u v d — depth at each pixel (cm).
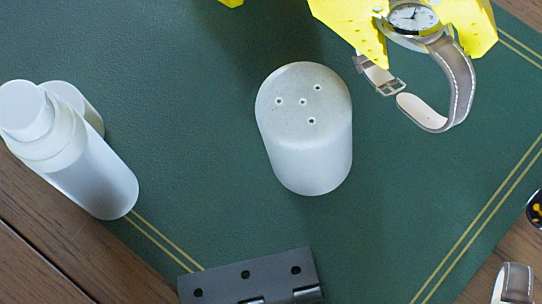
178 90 52.9
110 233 50.9
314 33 53.1
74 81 53.7
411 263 48.7
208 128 52.0
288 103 41.9
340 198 50.1
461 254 48.6
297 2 53.8
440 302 48.0
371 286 48.6
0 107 37.2
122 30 54.3
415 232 49.2
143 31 54.2
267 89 42.4
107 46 54.1
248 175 51.0
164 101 52.8
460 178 49.8
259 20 53.7
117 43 54.1
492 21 41.3
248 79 52.7
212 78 52.9
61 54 54.3
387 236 49.3
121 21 54.5
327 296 48.7
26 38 54.8
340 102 41.8
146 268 50.1
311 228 49.8
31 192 52.0
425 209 49.5
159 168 51.6
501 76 51.2
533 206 48.4
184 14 54.3
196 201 50.9
